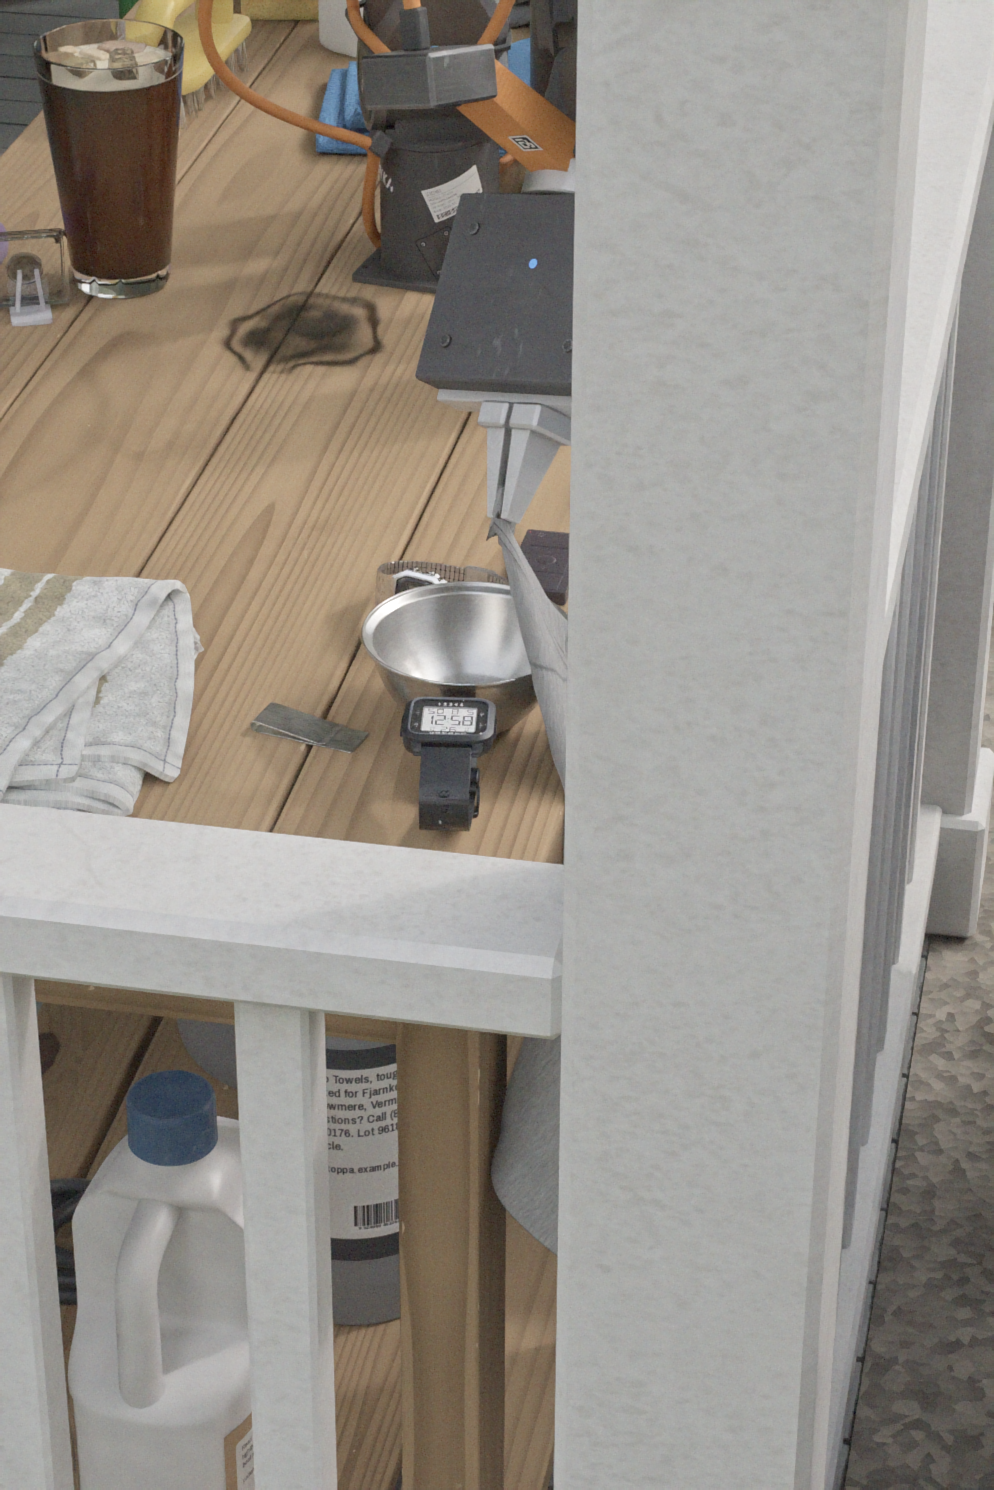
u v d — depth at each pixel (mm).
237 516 1804
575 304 1201
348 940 1376
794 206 1161
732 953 1319
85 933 1394
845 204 1157
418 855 1427
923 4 1200
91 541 1779
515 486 1531
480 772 1581
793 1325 1406
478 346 1540
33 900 1398
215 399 1929
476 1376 1674
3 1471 1592
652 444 1217
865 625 1243
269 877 1412
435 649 1645
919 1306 2564
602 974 1336
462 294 1555
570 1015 1351
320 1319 1517
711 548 1233
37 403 1923
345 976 1380
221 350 1986
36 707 1572
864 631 1244
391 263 2071
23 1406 1568
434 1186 1619
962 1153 2725
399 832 1536
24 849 1430
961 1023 2878
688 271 1181
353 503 1818
